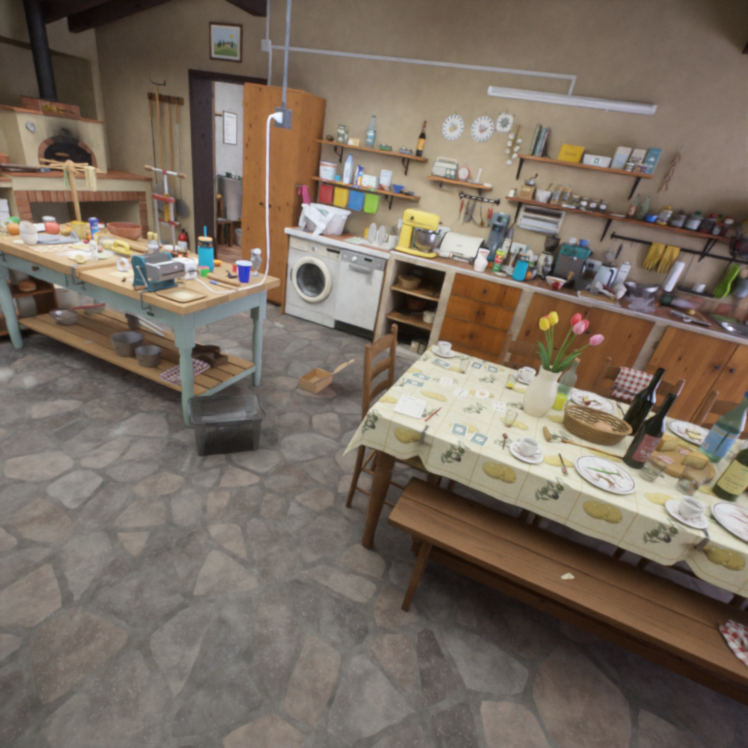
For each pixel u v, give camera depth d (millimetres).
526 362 3528
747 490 1540
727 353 2942
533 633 1752
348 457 2574
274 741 1302
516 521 1660
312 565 1872
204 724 1311
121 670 1404
